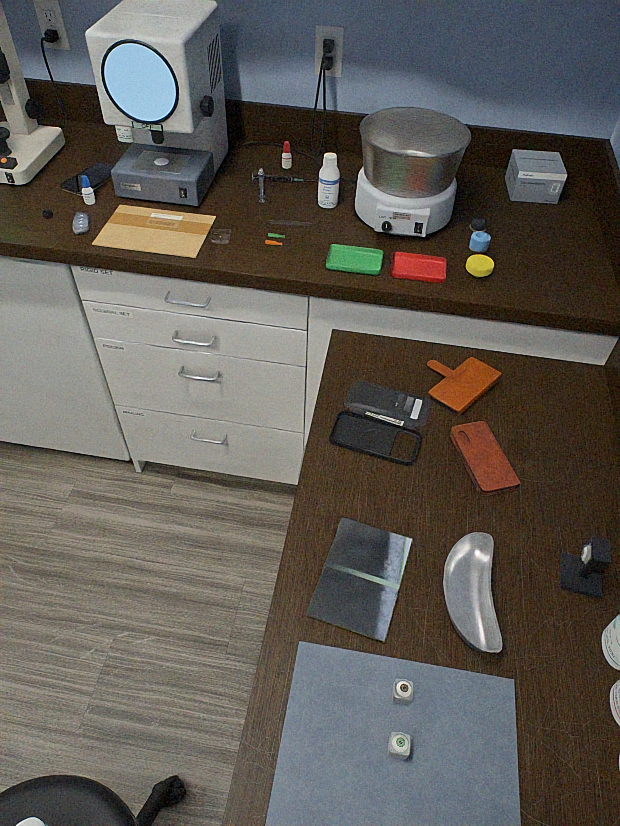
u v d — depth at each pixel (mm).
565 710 882
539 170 1515
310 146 1719
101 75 1308
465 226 1483
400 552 1033
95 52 1279
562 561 1029
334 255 1382
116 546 1892
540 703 888
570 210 1546
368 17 1480
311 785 808
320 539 1050
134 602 1777
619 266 1347
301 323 1441
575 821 794
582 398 1287
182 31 1270
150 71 1289
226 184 1575
